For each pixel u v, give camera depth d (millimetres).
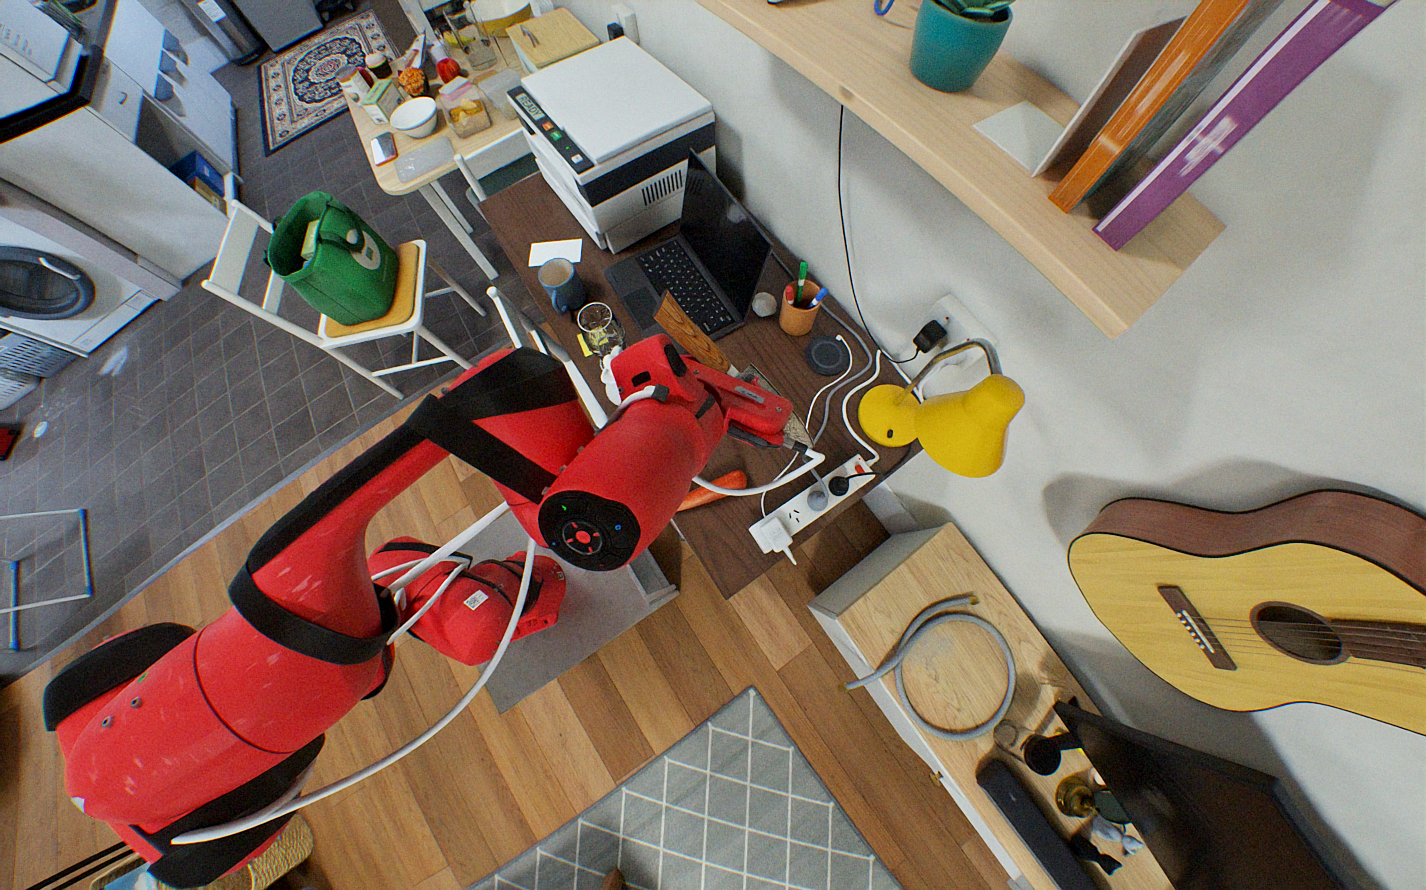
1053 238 293
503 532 928
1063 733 770
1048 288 503
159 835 173
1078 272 282
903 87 353
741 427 416
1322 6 132
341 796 1159
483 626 523
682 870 1115
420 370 1689
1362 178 210
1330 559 276
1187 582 432
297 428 1603
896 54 373
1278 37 148
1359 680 283
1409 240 203
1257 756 514
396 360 1706
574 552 266
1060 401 579
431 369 1688
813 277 932
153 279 1751
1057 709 748
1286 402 326
